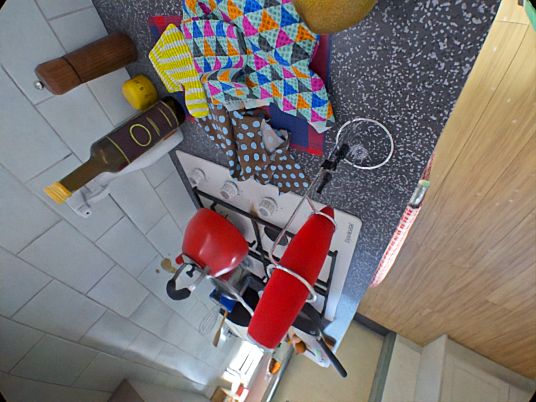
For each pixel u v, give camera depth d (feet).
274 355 4.847
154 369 3.102
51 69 1.180
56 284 1.738
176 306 3.087
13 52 1.193
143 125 1.416
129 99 1.583
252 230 2.282
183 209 2.649
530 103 2.754
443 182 4.000
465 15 0.619
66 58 1.234
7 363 1.595
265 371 8.471
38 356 1.777
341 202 1.372
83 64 1.276
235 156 1.464
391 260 2.415
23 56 1.232
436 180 4.046
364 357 9.132
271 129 1.234
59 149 1.503
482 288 5.049
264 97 1.148
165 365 3.289
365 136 1.016
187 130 1.776
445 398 6.020
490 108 3.005
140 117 1.427
